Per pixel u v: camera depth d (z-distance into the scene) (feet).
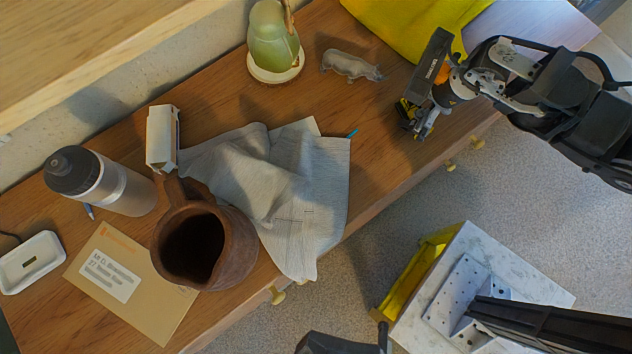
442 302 2.864
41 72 0.840
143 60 2.049
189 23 0.939
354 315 4.313
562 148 1.491
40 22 0.882
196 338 1.870
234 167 1.961
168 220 1.497
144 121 2.239
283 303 4.369
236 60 2.354
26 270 1.943
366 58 2.339
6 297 1.948
